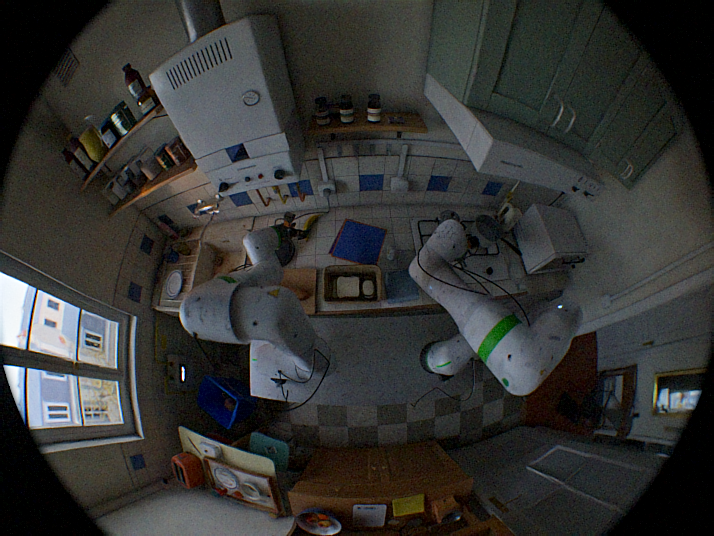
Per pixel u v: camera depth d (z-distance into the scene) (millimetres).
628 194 338
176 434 818
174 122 340
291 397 819
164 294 1026
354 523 494
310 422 1477
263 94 369
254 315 335
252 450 998
